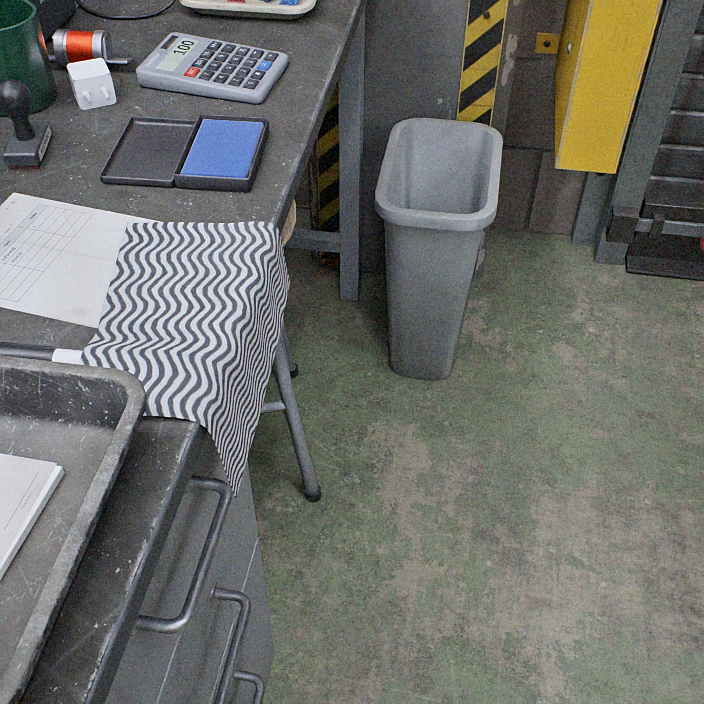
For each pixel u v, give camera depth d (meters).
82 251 0.726
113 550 0.521
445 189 1.613
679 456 1.521
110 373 0.558
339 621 1.297
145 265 0.711
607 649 1.268
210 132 0.836
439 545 1.391
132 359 0.611
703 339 1.731
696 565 1.367
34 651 0.425
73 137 0.854
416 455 1.521
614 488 1.472
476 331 1.747
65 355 0.616
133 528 0.532
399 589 1.335
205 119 0.853
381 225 1.779
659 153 1.711
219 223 0.752
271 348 0.757
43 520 0.532
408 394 1.624
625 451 1.529
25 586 0.500
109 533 0.530
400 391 1.629
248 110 0.893
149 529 0.532
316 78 0.942
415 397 1.619
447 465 1.505
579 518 1.428
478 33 1.449
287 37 1.012
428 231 1.367
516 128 1.798
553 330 1.749
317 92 0.920
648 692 1.224
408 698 1.216
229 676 0.737
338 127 1.625
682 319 1.773
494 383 1.645
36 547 0.519
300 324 1.761
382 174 1.410
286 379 1.274
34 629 0.433
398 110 1.582
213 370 0.625
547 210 1.934
